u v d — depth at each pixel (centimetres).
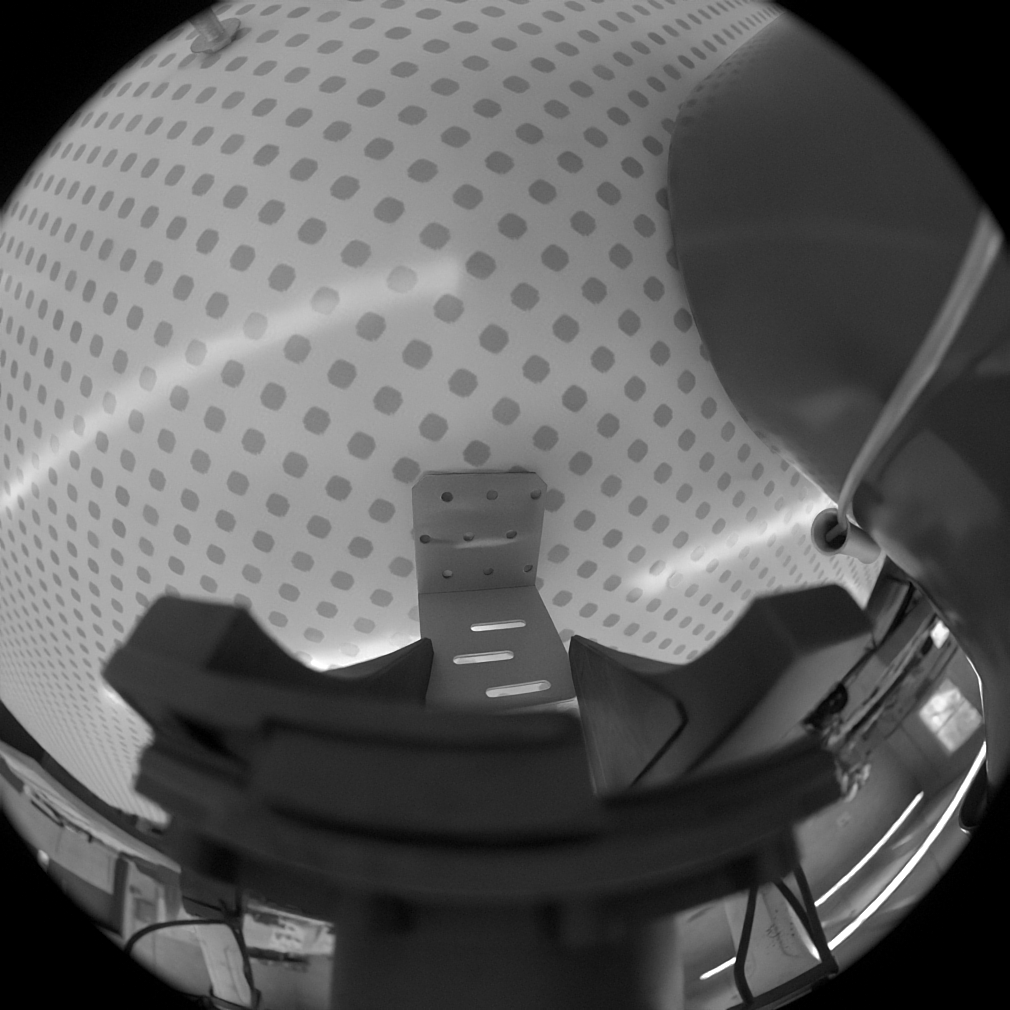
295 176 9.4
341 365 13.4
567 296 13.9
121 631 15.9
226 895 17.4
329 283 11.9
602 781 9.4
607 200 12.2
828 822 330.3
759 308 8.8
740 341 10.9
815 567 26.9
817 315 6.5
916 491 5.2
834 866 240.9
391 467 15.7
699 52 7.2
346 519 16.3
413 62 7.5
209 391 12.4
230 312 11.3
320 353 13.0
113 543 13.7
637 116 10.1
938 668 294.2
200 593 16.2
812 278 5.9
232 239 9.9
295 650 18.9
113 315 9.3
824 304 6.0
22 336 6.7
